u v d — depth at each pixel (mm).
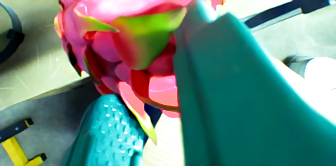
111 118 77
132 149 73
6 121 1105
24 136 1110
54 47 325
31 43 320
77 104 1160
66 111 1150
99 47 69
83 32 60
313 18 1383
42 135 1123
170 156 361
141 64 51
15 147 1075
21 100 313
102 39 67
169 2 64
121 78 77
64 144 1135
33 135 1116
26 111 1120
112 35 54
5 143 1067
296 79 401
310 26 1377
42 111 1132
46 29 325
